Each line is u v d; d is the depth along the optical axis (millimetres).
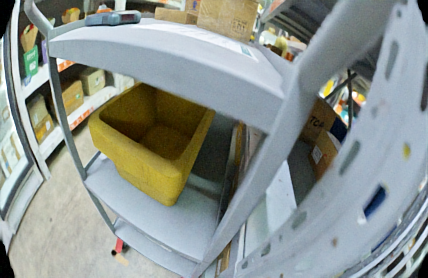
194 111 562
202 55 106
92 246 524
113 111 339
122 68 110
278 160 119
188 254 316
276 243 125
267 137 116
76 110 917
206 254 274
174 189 262
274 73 159
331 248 58
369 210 312
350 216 52
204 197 448
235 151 1150
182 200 418
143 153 253
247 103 104
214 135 687
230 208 183
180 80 106
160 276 601
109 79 1496
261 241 249
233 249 256
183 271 549
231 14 379
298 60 82
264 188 138
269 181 133
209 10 386
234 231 193
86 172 343
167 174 240
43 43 364
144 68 107
